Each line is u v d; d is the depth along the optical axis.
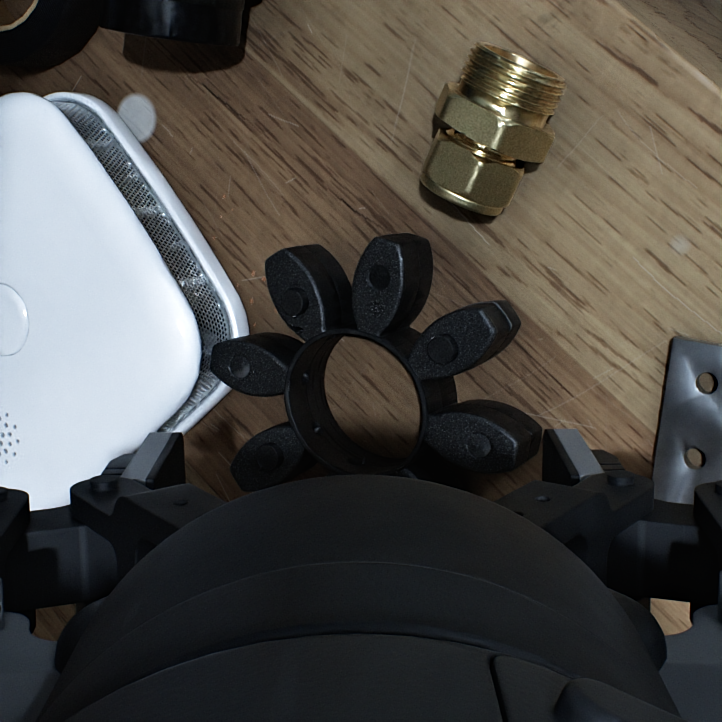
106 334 0.359
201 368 0.360
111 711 0.091
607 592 0.142
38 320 0.369
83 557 0.218
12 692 0.168
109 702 0.093
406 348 0.334
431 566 0.117
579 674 0.104
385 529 0.125
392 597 0.108
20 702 0.168
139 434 0.363
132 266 0.353
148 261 0.353
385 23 0.344
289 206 0.366
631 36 0.314
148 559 0.141
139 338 0.354
